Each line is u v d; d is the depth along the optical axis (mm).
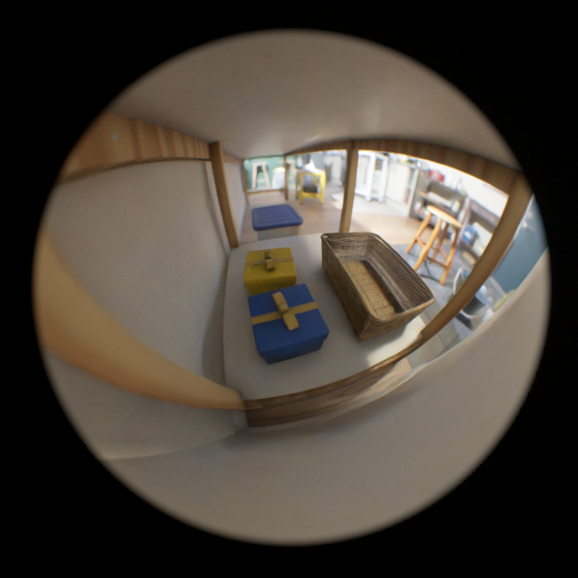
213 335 389
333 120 210
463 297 192
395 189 1894
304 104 135
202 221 416
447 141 83
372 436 93
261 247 671
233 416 305
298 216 855
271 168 2733
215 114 126
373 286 478
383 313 409
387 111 95
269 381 298
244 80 51
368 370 316
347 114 157
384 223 1473
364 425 143
